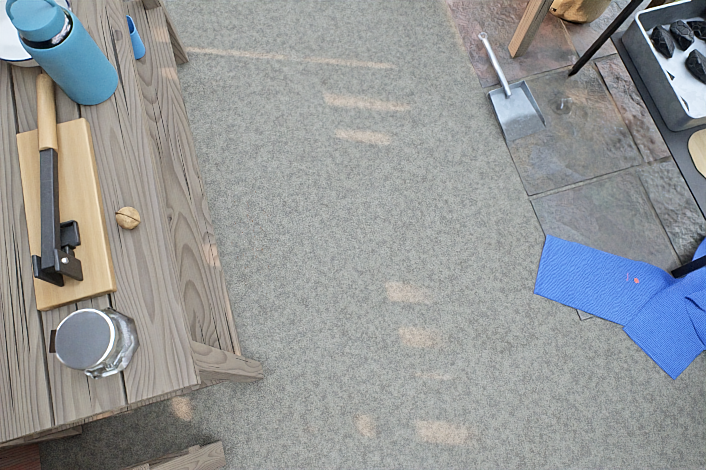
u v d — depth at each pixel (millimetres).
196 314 1161
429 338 1398
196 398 1345
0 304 694
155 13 1397
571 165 1551
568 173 1543
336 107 1602
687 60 1414
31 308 693
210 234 1216
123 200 740
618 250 1474
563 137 1578
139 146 765
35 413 654
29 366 671
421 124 1589
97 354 614
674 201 1522
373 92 1620
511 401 1353
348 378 1365
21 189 743
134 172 753
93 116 779
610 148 1569
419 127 1586
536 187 1528
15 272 707
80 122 756
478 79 1638
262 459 1304
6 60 742
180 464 980
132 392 663
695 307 1413
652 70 1356
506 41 1678
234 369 1011
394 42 1675
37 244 701
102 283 686
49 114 743
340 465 1302
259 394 1350
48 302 678
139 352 678
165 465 906
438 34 1687
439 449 1317
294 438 1320
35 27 634
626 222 1500
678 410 1352
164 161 1270
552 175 1540
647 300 1431
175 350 679
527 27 1518
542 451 1318
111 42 818
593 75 1644
